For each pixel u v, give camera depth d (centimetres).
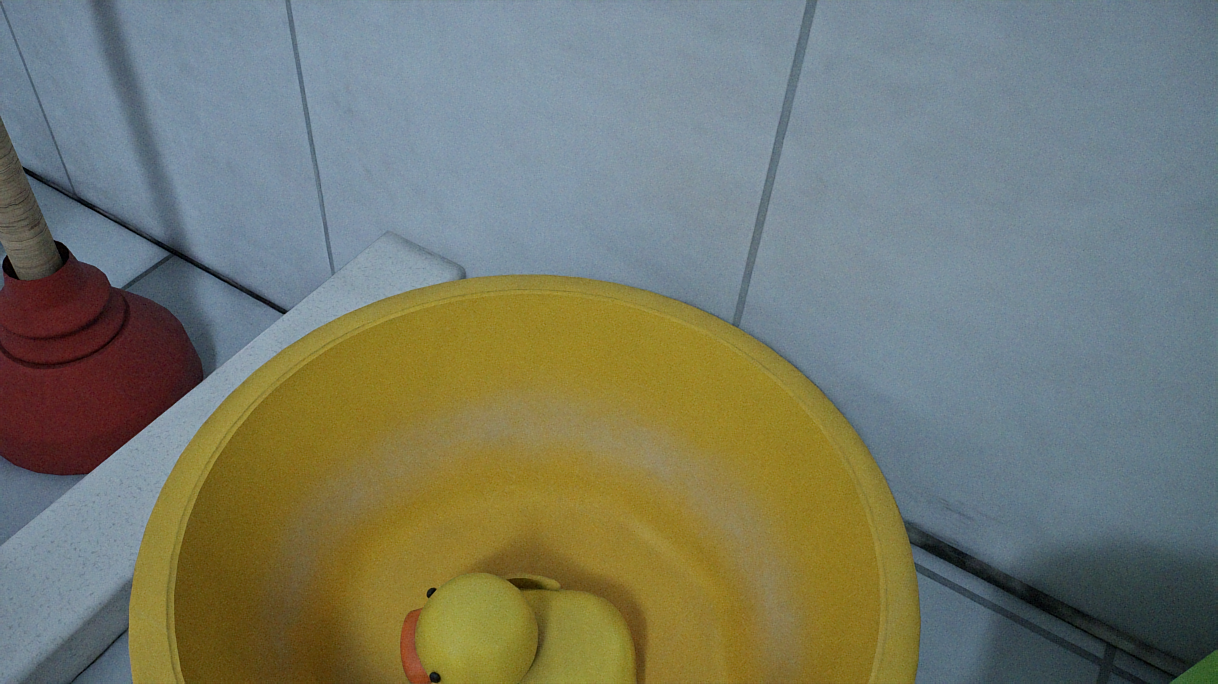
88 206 71.9
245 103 54.7
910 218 37.0
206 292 67.3
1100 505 40.4
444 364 42.7
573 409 44.8
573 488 46.5
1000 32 31.2
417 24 44.3
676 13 37.0
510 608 34.8
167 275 68.1
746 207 40.7
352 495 42.0
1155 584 41.4
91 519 41.4
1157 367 35.4
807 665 36.2
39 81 65.4
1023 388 38.9
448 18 43.1
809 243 40.2
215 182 61.4
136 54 57.5
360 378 40.8
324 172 54.7
